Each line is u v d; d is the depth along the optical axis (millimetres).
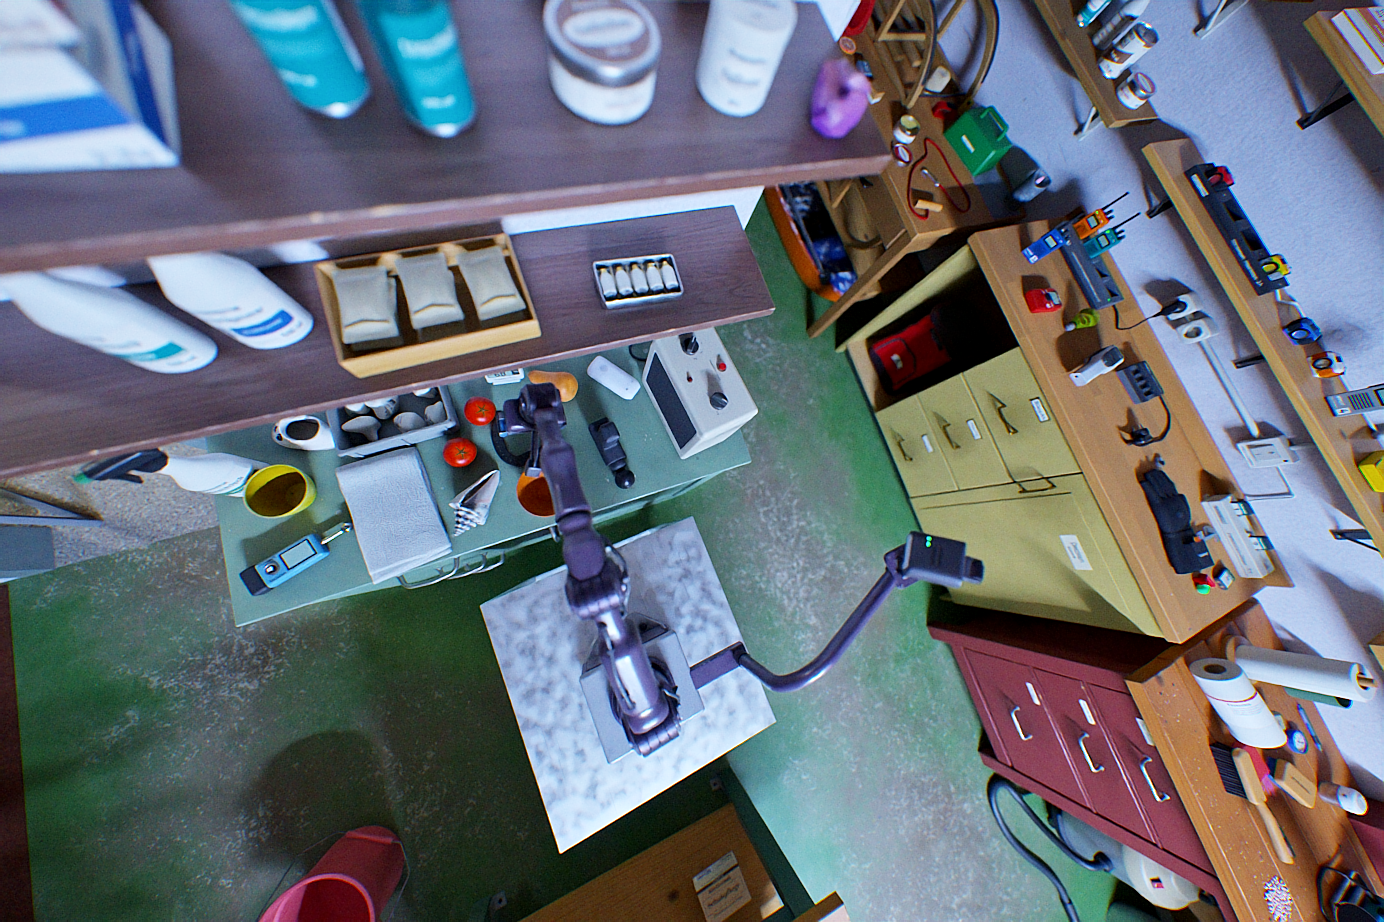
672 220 725
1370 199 988
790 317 2244
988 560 1707
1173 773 1162
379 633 1536
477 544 879
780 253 2328
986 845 1825
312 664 1474
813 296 2308
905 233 1532
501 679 1584
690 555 1068
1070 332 1377
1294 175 1072
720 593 1062
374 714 1479
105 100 247
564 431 971
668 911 1370
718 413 796
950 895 1747
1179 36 1179
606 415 1001
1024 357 1369
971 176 1603
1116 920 1830
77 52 234
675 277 675
